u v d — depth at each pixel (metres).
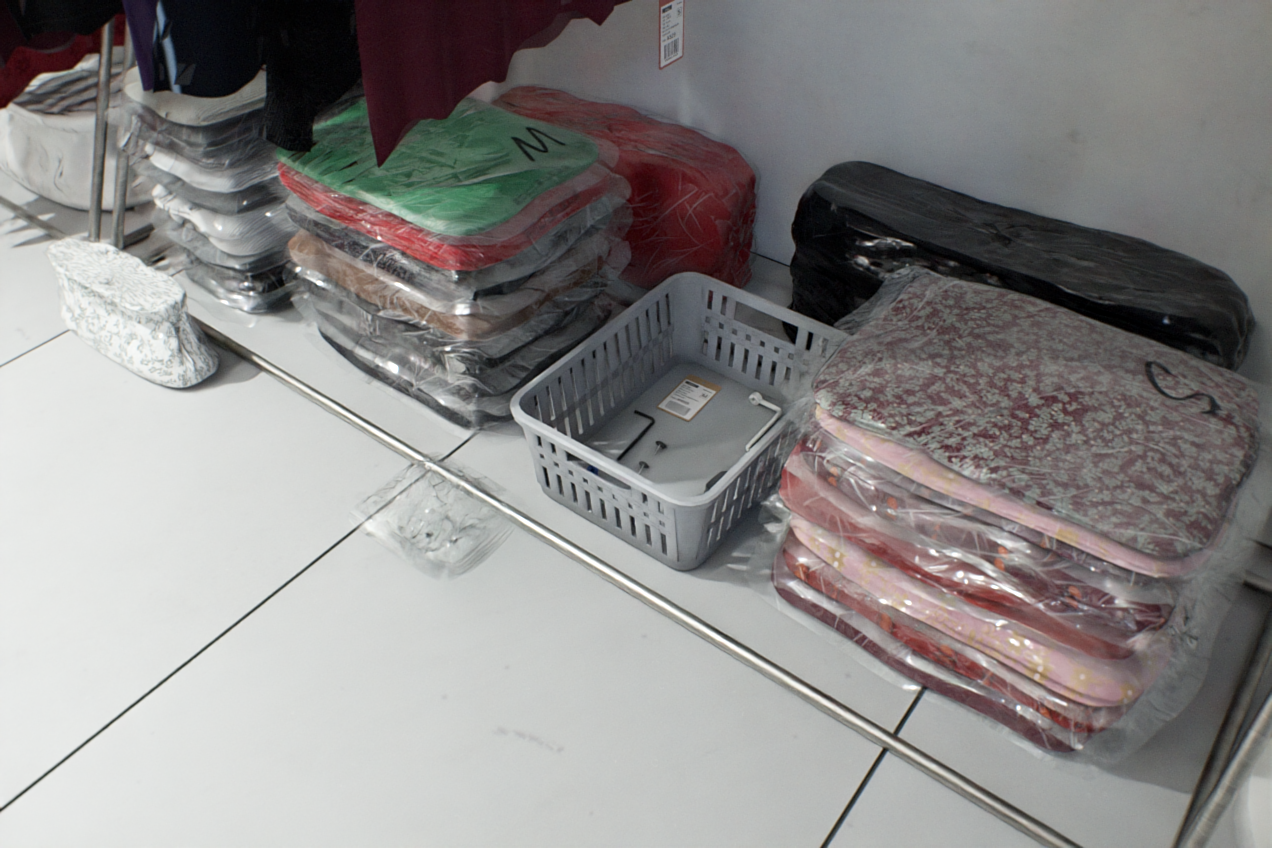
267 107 0.860
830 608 1.052
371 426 1.281
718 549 1.151
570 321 1.290
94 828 0.917
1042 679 0.897
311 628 1.076
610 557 1.144
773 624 1.076
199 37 0.909
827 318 1.324
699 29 1.432
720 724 0.990
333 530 1.176
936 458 0.848
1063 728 0.947
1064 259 1.143
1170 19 1.080
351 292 1.295
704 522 1.068
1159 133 1.147
